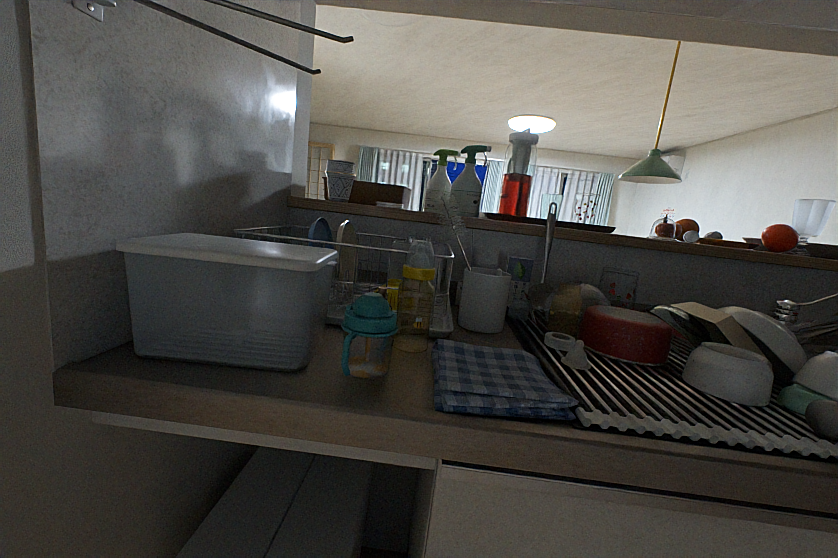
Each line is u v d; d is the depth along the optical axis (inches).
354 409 16.02
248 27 28.05
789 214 139.02
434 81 146.86
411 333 23.15
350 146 255.16
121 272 19.25
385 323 18.78
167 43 20.43
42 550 16.93
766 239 39.98
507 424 16.18
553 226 37.72
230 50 26.17
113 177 18.09
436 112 191.45
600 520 17.29
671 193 211.42
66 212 16.01
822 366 20.62
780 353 23.52
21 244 14.52
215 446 30.96
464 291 29.88
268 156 33.76
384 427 15.96
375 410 16.07
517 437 15.71
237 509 27.52
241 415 16.23
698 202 188.53
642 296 39.79
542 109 166.16
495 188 249.28
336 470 32.70
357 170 251.21
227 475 33.67
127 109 18.41
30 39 13.91
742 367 20.57
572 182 250.17
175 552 27.17
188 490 27.85
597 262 39.41
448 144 251.49
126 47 17.93
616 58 109.96
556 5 35.76
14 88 13.65
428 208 47.84
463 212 43.81
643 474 15.70
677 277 39.24
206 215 25.75
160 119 20.59
